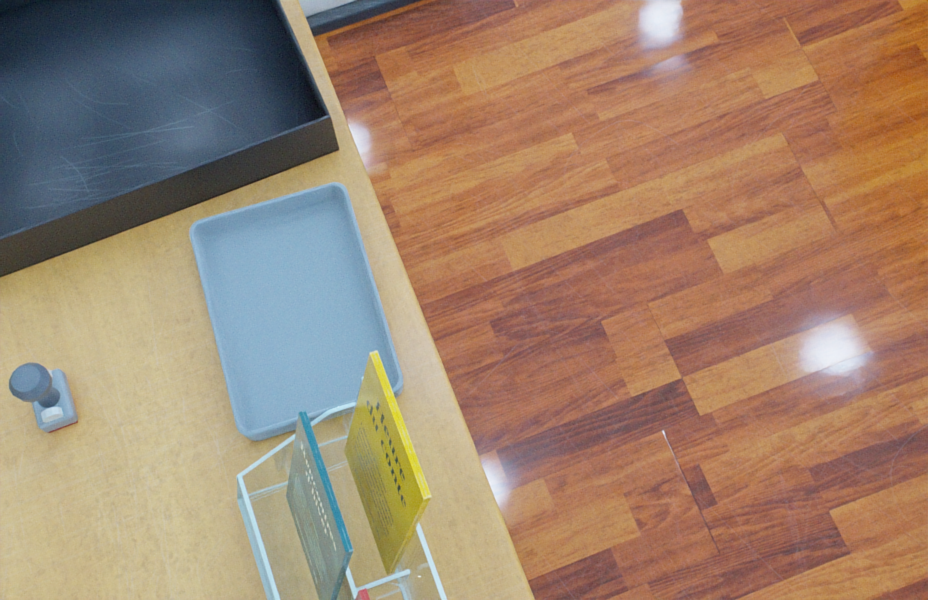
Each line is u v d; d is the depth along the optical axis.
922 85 2.045
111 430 1.026
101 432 1.025
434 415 1.025
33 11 1.169
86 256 1.083
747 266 1.935
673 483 1.812
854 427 1.839
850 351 1.882
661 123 2.029
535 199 1.983
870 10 2.098
